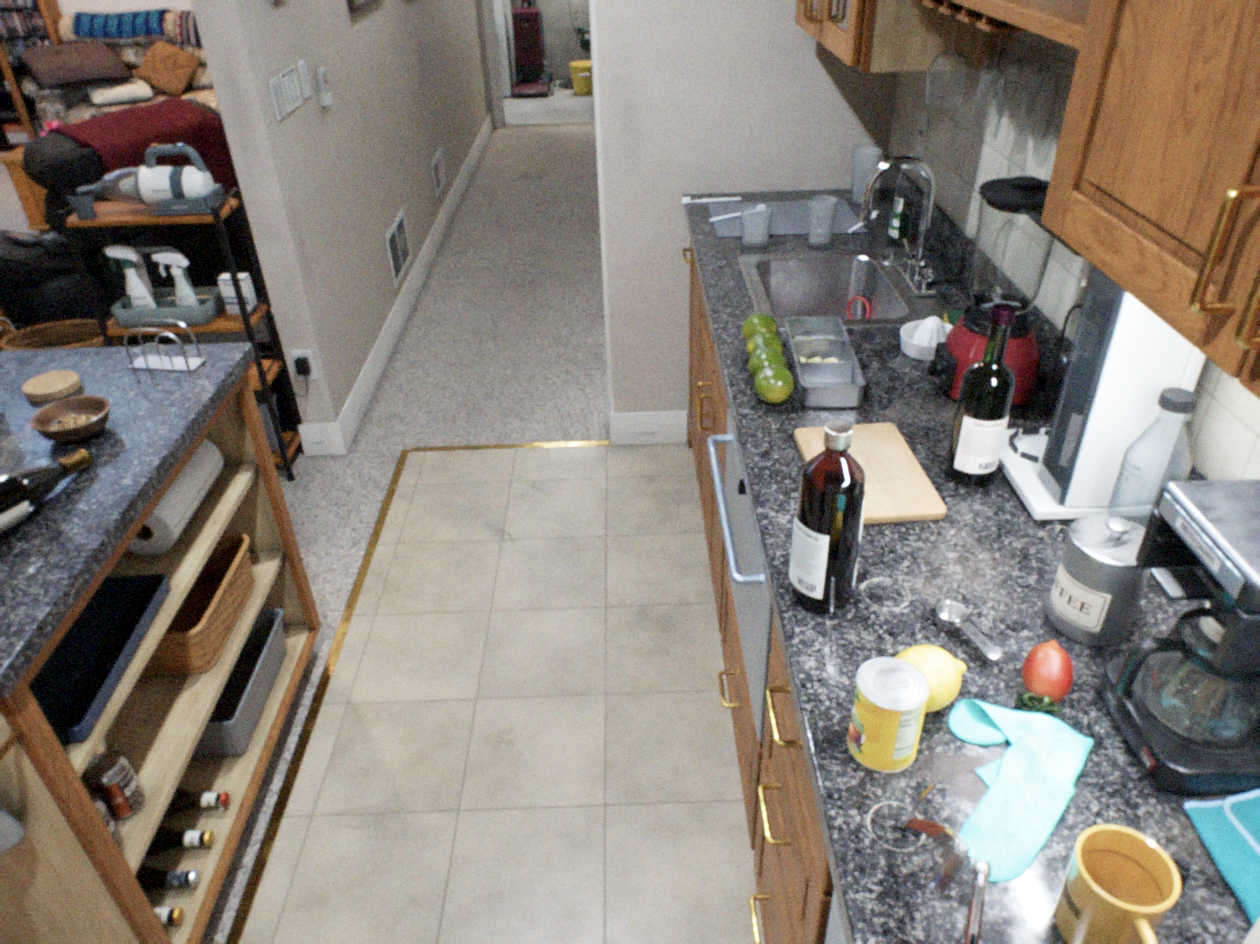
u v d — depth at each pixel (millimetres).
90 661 1595
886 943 847
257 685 2114
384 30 4148
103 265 3397
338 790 2096
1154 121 849
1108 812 957
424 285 4677
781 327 1975
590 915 1828
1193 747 970
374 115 3926
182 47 6870
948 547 1333
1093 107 960
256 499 2186
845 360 1826
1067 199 1016
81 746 1441
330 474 3213
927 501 1403
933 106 2343
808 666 1143
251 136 2716
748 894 1857
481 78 7086
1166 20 825
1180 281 815
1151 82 852
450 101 5731
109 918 1496
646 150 2764
